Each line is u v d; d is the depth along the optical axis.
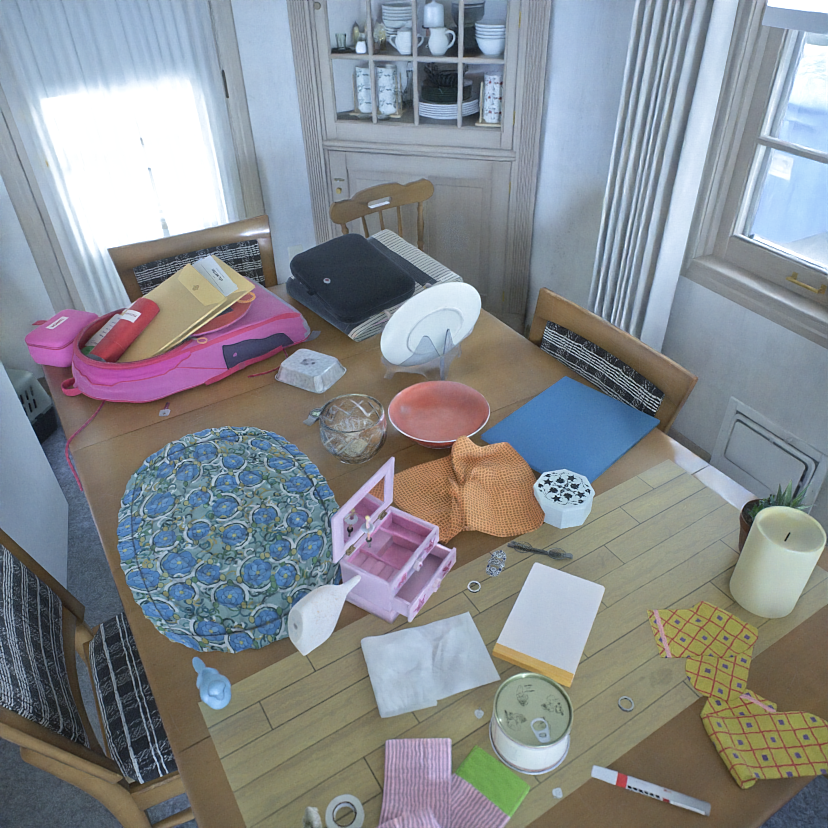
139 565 1.177
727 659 1.011
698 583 1.124
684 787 0.875
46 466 2.117
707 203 2.049
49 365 1.690
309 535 1.222
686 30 1.787
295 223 3.031
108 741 1.251
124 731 1.248
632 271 2.202
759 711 0.947
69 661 1.281
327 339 1.756
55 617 1.277
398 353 1.537
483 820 0.839
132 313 1.605
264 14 2.534
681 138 1.924
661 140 1.955
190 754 0.922
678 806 0.857
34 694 1.037
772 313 1.955
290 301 1.922
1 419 1.794
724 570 1.143
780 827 1.515
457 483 1.319
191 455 1.400
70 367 1.681
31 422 2.528
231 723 0.954
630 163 2.073
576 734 0.931
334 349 1.717
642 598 1.103
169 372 1.547
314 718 0.957
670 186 2.006
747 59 1.815
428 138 2.689
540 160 2.652
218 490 1.316
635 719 0.945
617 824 0.843
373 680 0.984
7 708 0.964
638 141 2.039
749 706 0.953
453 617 1.080
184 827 1.543
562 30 2.335
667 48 1.837
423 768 0.888
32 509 1.863
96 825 1.551
